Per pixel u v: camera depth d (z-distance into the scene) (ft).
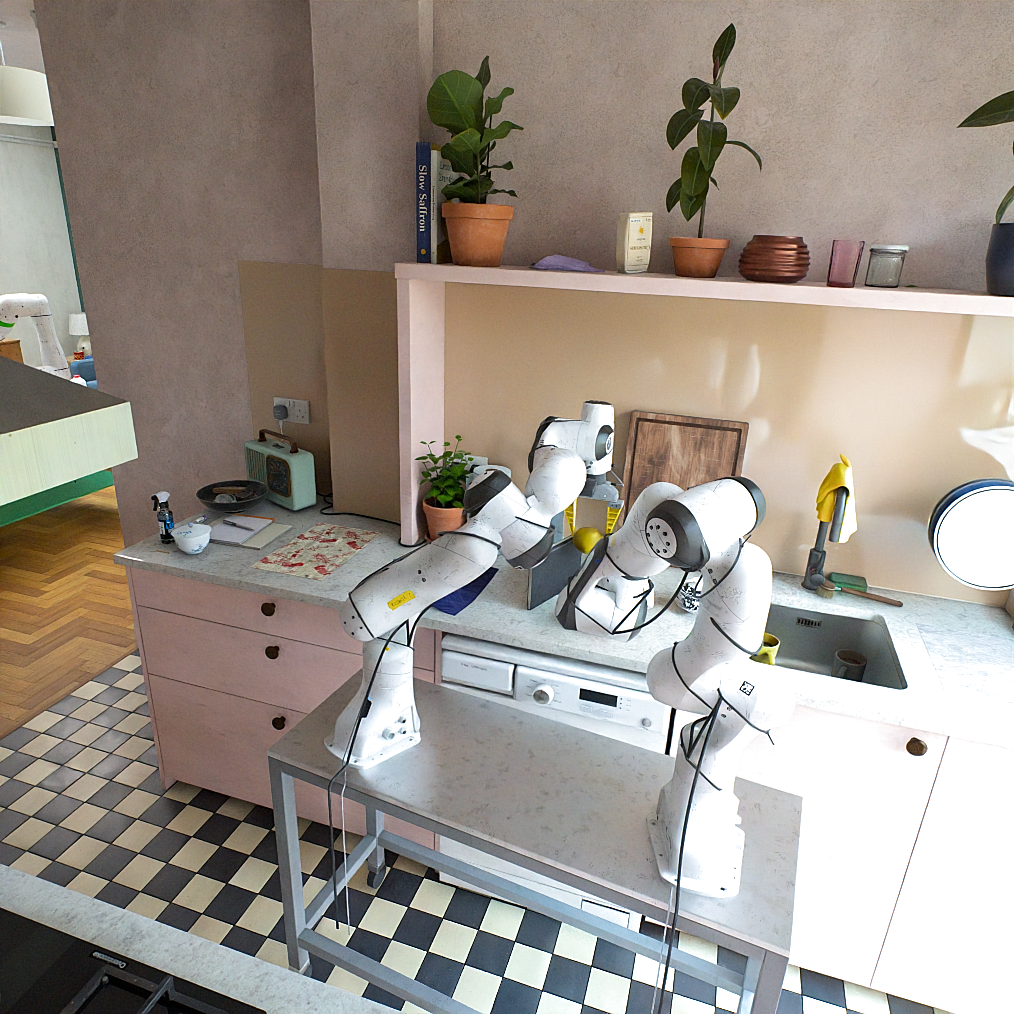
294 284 8.023
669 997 6.133
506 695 6.114
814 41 5.753
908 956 5.852
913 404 6.383
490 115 6.301
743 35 5.884
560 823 4.632
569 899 6.636
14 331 22.017
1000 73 5.468
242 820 7.768
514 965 6.347
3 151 20.915
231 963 3.211
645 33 6.090
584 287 6.094
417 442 7.254
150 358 8.991
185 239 8.277
